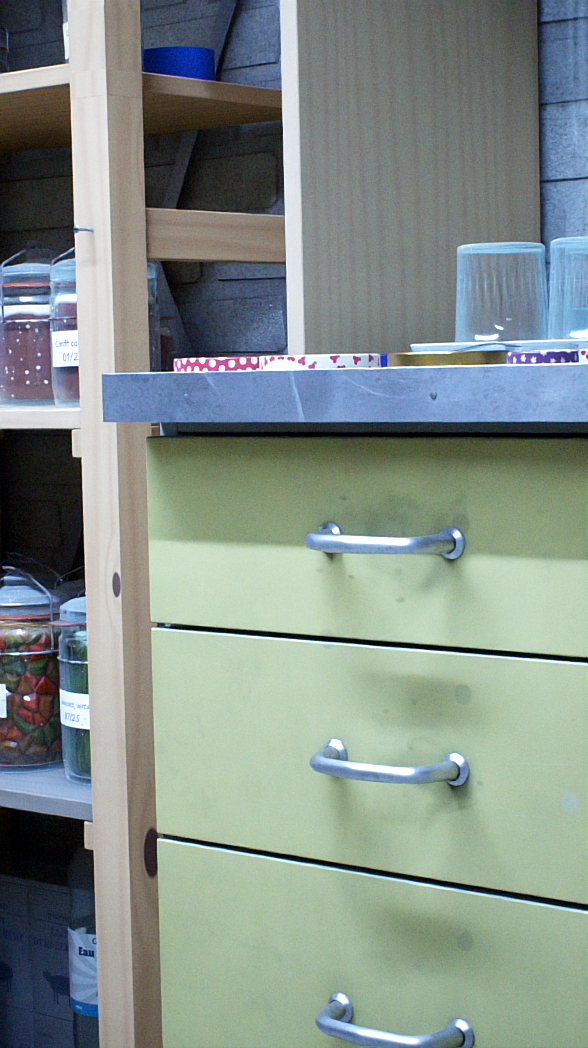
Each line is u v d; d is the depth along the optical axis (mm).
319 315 1754
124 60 1851
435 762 1401
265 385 1427
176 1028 1571
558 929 1348
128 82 1855
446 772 1377
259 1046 1519
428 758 1405
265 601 1486
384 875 1441
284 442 1465
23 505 2499
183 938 1560
